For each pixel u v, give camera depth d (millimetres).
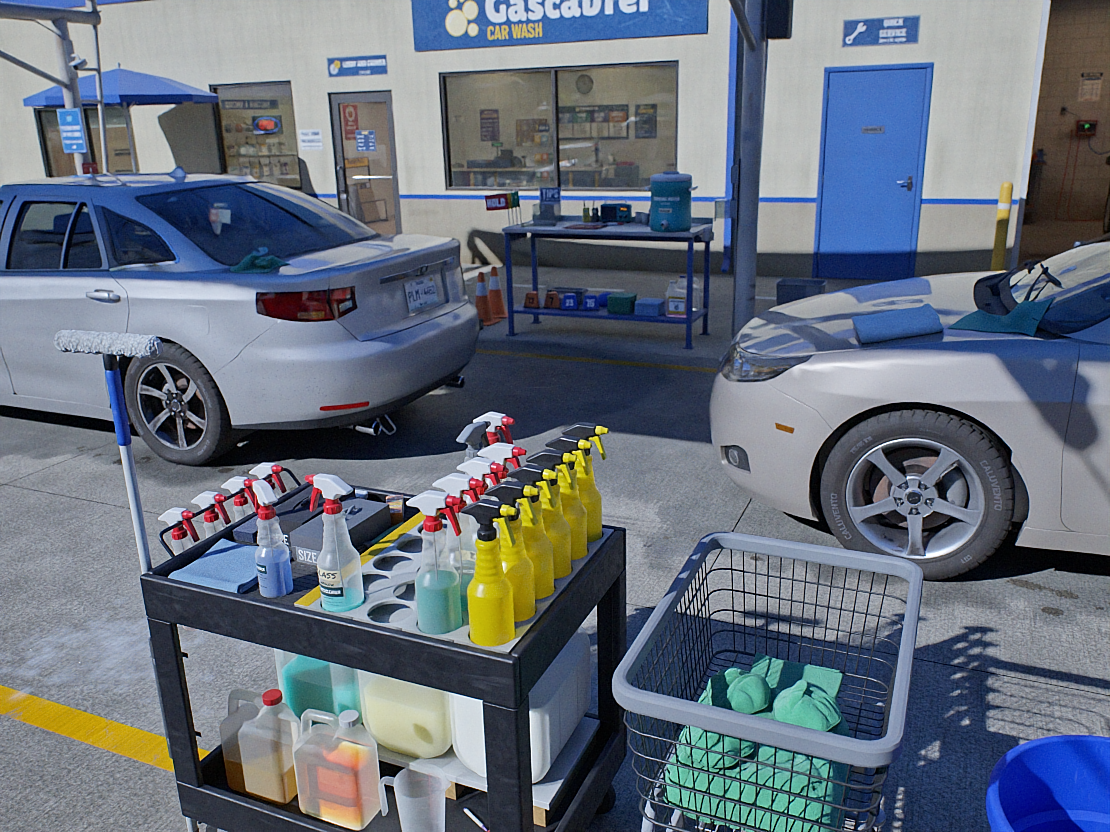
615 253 10908
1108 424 3171
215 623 1996
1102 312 3243
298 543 2141
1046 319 3405
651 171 16938
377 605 1909
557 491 1959
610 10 10105
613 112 16907
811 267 10043
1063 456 3249
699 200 10327
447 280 5380
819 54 9406
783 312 4428
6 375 5437
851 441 3528
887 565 2078
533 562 1884
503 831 1824
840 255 9887
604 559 2096
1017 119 8868
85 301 4968
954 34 8877
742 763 1734
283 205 6220
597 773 2209
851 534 3633
